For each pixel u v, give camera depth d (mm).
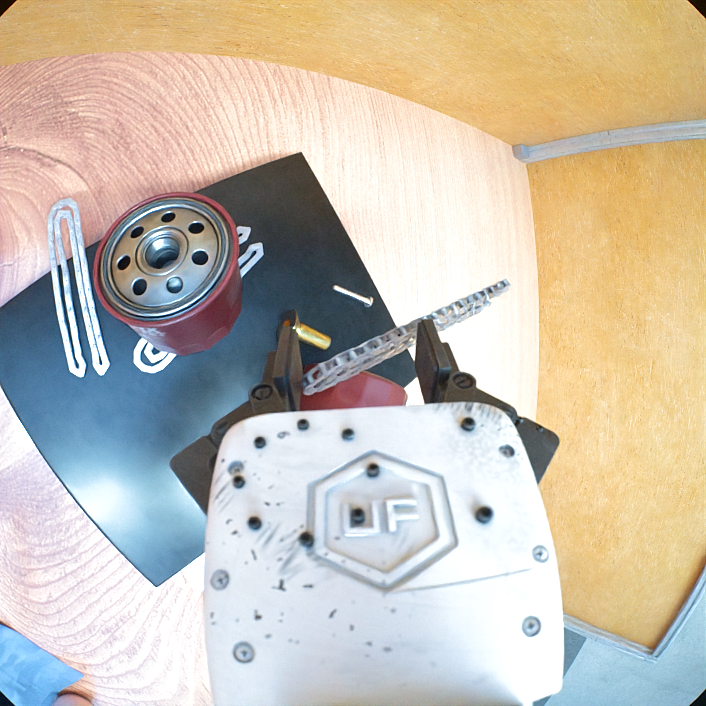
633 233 542
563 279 699
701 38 150
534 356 770
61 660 243
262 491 95
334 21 280
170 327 204
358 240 458
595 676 655
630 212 536
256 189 326
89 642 274
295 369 170
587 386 688
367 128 446
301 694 53
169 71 285
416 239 517
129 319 189
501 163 642
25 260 239
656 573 529
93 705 241
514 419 136
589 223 618
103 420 252
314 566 77
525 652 57
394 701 51
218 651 61
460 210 571
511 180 666
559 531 770
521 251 700
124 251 198
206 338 248
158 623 334
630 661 564
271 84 358
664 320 522
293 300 345
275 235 337
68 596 267
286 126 379
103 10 169
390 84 433
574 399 719
